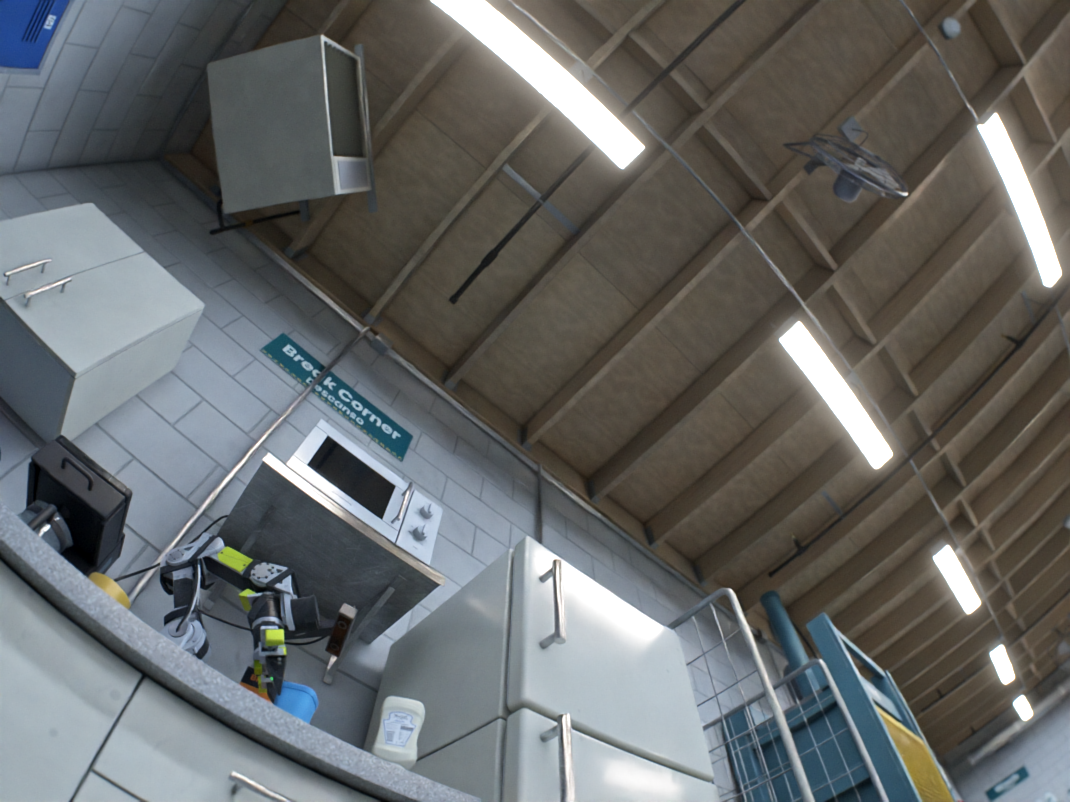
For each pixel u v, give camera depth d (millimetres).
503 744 767
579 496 3339
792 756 945
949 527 3527
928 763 1956
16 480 894
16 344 904
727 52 2417
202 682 502
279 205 2790
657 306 2904
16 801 264
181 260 1995
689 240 2890
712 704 2588
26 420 994
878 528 3832
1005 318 3017
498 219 2853
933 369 3047
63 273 1062
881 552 3742
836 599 3842
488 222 2861
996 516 3843
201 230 2271
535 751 723
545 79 2001
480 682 931
